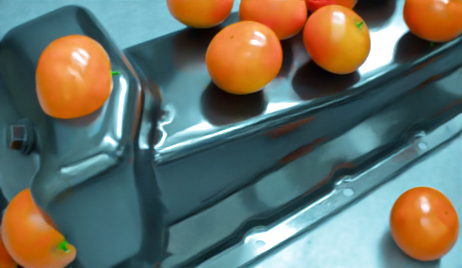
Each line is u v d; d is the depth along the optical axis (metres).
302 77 0.504
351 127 0.520
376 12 0.571
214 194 0.468
